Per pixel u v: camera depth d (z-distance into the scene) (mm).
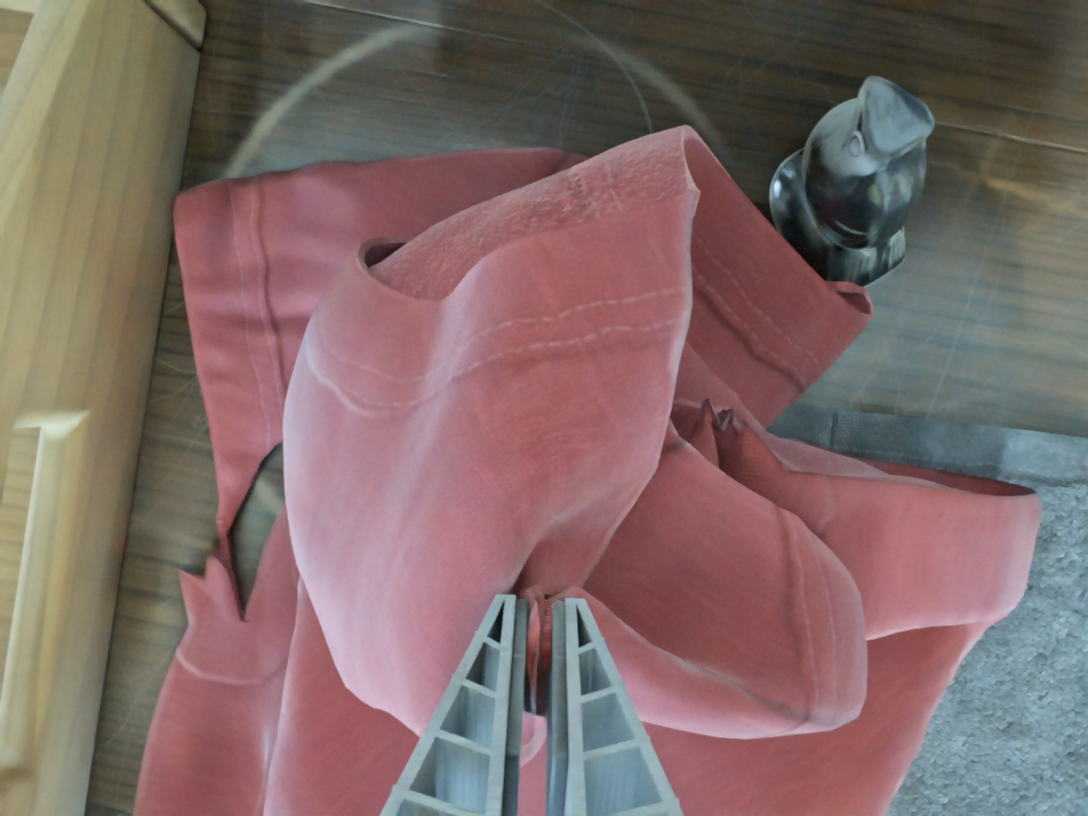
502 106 209
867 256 192
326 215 207
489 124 210
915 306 207
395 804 88
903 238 199
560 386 127
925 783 206
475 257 159
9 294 156
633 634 137
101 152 177
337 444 157
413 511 132
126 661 216
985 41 205
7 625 208
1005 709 205
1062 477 203
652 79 208
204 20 209
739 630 154
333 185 207
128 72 181
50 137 160
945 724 205
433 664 127
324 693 170
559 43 209
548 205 161
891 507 163
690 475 147
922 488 163
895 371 208
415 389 148
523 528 126
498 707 103
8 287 156
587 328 131
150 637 216
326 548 155
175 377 214
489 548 124
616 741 107
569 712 103
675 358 139
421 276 160
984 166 206
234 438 210
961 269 207
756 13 207
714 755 184
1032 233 206
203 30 210
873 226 177
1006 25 205
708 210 186
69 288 174
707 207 186
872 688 187
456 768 98
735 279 189
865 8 206
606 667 112
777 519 154
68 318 175
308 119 211
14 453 207
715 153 208
